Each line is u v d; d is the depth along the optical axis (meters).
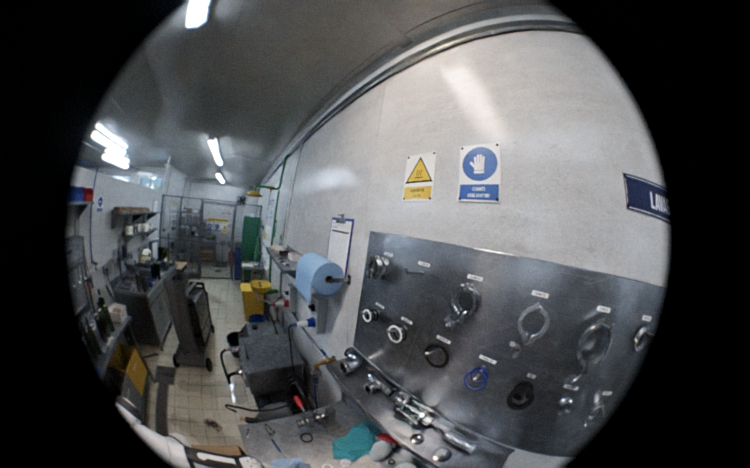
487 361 0.350
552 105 0.225
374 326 0.703
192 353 1.270
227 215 5.319
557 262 0.267
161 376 0.692
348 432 0.576
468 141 0.458
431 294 0.522
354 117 0.997
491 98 0.375
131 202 1.035
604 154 0.134
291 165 2.130
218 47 0.399
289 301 1.503
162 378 0.681
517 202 0.355
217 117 1.272
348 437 0.535
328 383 1.030
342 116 1.133
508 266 0.356
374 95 0.853
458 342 0.429
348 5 0.331
